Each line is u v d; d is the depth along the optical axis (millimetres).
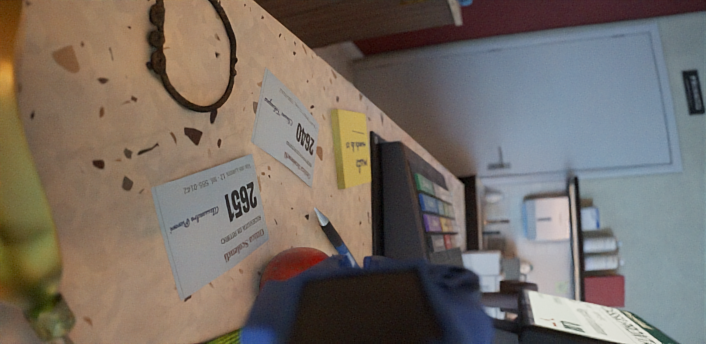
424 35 2790
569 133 2524
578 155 2486
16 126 101
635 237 2287
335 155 396
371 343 59
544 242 2480
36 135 136
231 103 253
